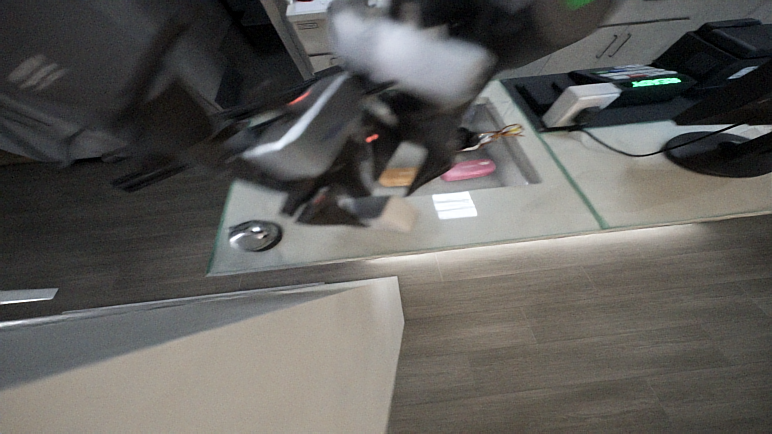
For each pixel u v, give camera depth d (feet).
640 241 4.056
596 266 3.862
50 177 5.564
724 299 3.514
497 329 3.440
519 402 2.991
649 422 2.837
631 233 4.142
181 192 5.128
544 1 0.306
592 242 4.086
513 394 3.036
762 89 0.837
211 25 8.763
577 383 3.066
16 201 5.208
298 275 4.012
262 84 0.265
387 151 0.759
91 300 3.945
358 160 0.608
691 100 1.666
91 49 0.217
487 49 0.427
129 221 4.777
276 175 0.492
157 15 4.774
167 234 4.570
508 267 3.920
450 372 3.191
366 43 0.337
